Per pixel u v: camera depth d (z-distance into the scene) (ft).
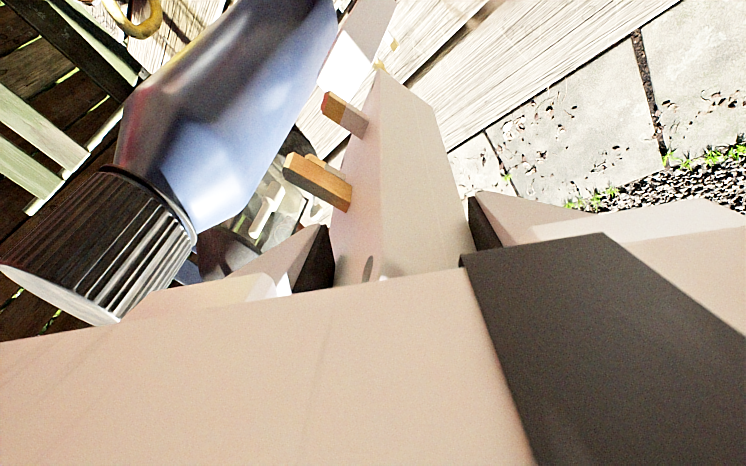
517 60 0.897
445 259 0.198
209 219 0.597
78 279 0.411
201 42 0.622
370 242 0.194
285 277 0.186
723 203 3.500
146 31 1.029
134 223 0.469
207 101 0.556
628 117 3.176
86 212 0.445
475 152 3.941
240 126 0.596
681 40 2.690
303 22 0.798
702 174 3.363
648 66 2.866
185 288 0.167
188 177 0.534
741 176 3.249
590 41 0.821
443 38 0.917
